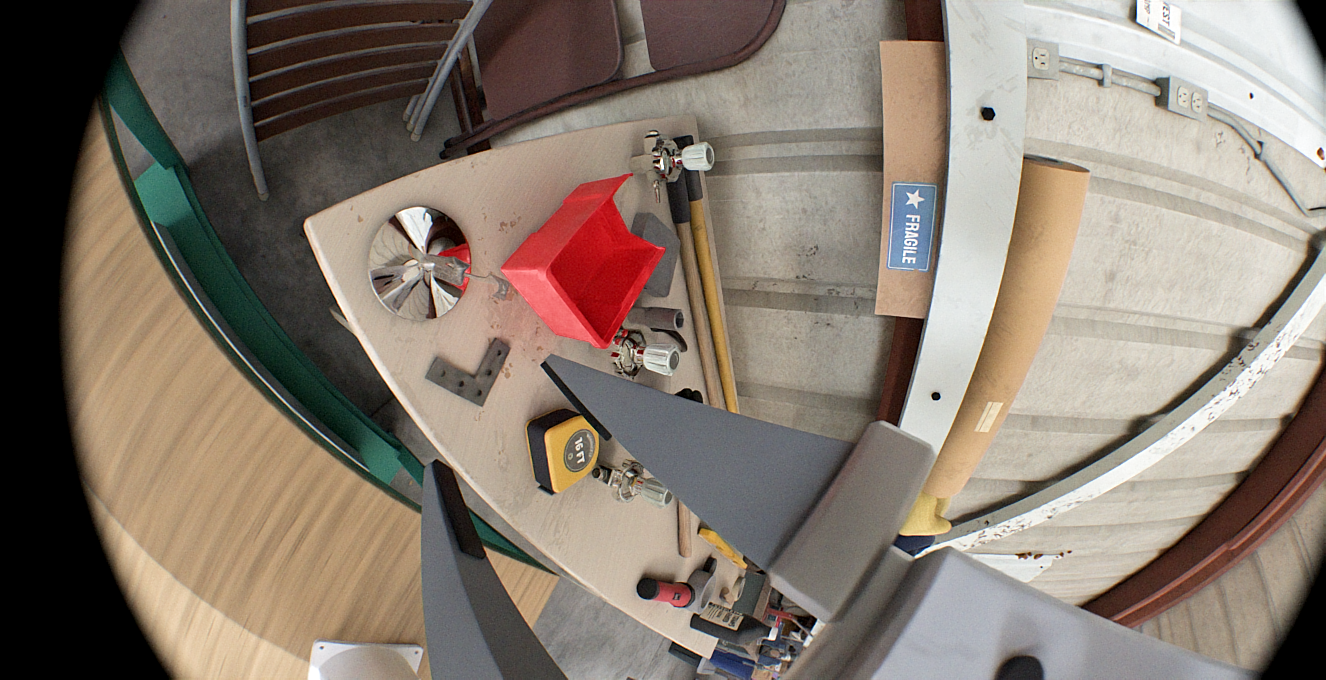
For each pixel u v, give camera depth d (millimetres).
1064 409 591
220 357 87
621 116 675
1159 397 442
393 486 662
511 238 278
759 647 1349
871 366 762
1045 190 224
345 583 147
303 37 302
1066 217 224
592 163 360
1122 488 599
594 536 401
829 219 629
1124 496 593
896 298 337
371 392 632
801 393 924
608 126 374
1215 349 308
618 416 69
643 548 518
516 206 278
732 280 826
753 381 978
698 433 61
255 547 83
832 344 775
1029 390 618
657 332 523
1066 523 747
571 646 1265
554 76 590
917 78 225
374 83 401
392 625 174
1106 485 533
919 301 328
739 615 765
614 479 365
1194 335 353
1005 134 206
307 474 143
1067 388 570
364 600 158
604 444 421
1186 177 258
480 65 600
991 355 333
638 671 1867
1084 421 597
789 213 657
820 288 747
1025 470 723
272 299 390
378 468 539
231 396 93
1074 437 609
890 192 286
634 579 493
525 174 281
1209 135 185
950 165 240
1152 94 229
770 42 497
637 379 483
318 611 112
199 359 71
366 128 539
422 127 626
